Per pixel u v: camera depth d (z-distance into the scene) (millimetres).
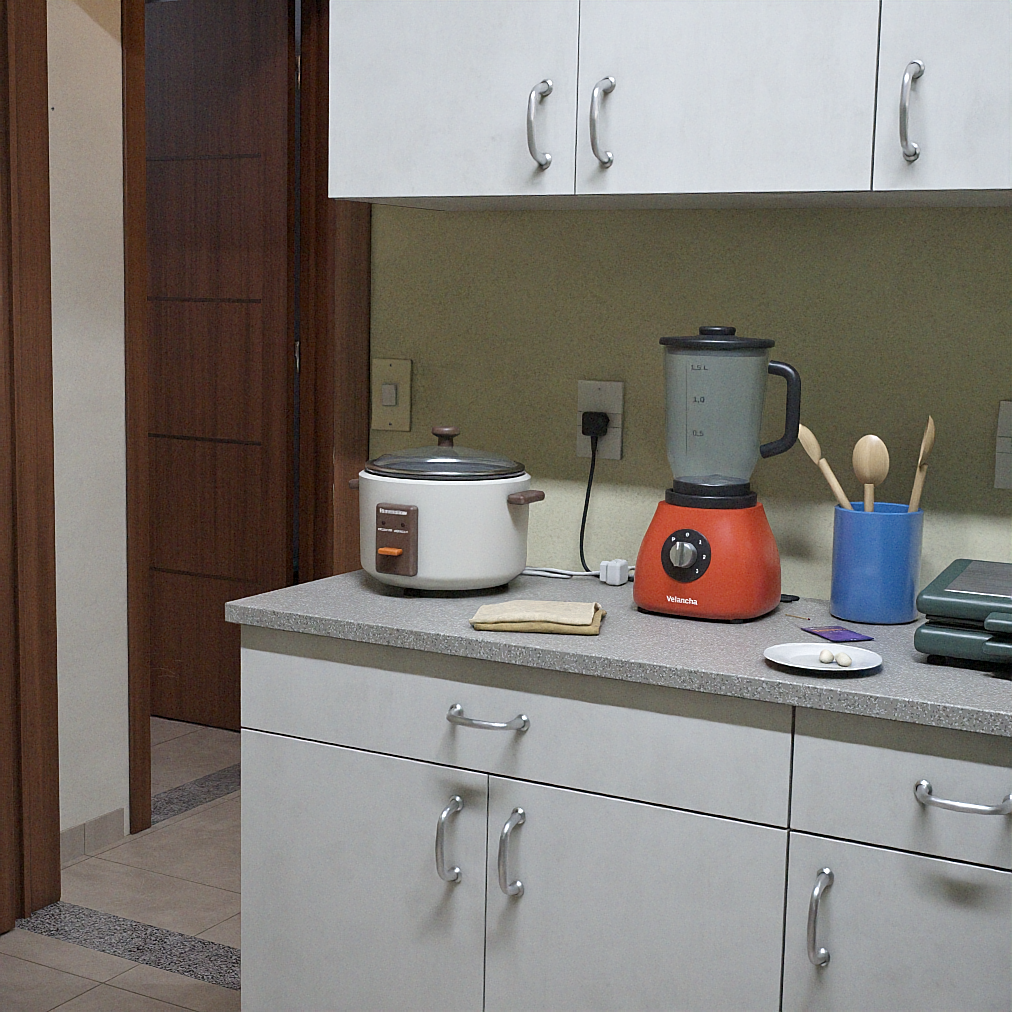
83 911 3322
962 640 1883
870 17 1905
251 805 2236
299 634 2164
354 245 2652
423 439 2640
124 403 3662
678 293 2394
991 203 2093
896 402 2251
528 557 2566
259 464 4538
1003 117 1843
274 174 4408
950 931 1767
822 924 1839
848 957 1828
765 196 2048
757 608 2136
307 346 4467
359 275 2654
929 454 2120
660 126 2049
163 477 4716
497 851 2045
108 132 3547
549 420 2522
